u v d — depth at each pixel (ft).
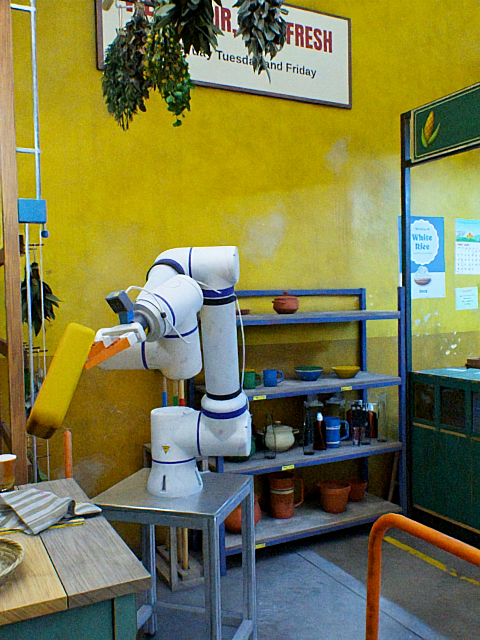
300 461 10.403
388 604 8.767
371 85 12.421
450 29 13.370
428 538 3.598
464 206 13.717
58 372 3.332
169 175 10.485
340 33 11.933
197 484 6.990
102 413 10.068
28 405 6.971
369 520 11.131
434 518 11.567
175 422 6.857
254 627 7.599
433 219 13.296
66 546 4.583
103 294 10.019
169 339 4.510
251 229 11.247
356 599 8.931
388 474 12.920
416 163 11.364
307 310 11.863
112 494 6.953
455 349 13.715
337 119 12.059
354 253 12.344
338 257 12.165
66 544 4.621
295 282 11.718
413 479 11.857
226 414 6.688
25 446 6.386
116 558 4.349
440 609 8.597
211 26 4.496
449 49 13.373
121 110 6.115
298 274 11.744
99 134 9.915
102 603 4.016
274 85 11.287
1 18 6.162
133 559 4.326
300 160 11.692
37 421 3.237
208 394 6.764
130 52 6.128
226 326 6.449
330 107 11.975
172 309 4.294
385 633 8.012
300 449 11.056
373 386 11.085
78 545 4.597
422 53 13.021
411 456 11.878
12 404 6.315
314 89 11.693
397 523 3.839
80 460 9.924
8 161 6.231
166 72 4.949
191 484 6.916
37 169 6.410
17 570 4.183
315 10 11.655
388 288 12.776
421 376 11.550
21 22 9.321
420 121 11.175
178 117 10.530
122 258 10.148
